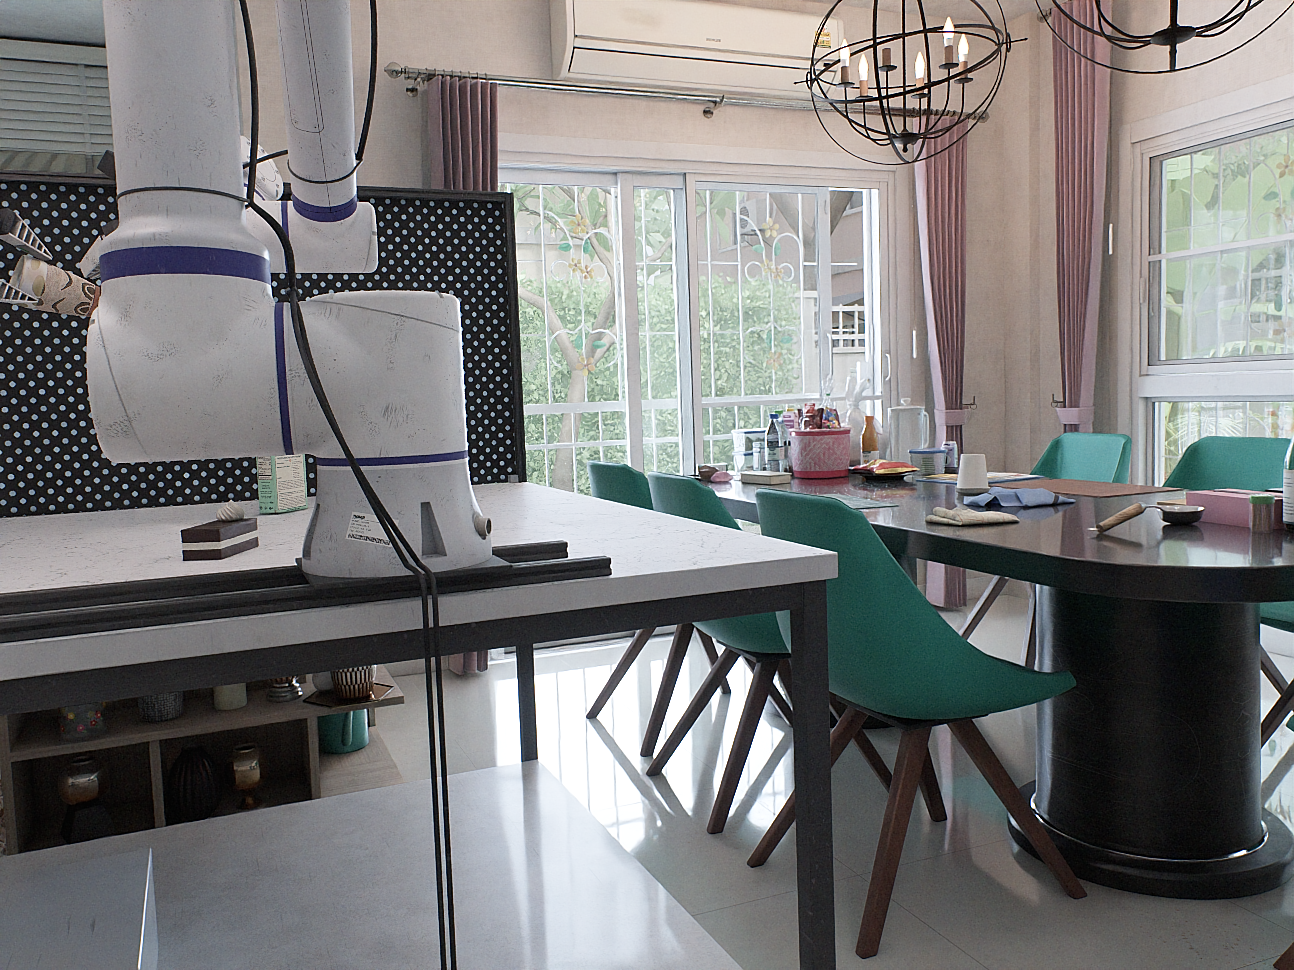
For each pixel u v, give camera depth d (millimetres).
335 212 1451
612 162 4333
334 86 1318
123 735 2354
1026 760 2978
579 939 1648
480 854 1965
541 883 1840
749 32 4296
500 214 2402
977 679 2026
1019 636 4393
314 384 973
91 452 2108
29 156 4786
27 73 4787
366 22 3929
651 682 3898
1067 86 4473
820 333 4843
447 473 1099
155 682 985
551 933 1669
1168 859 2224
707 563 1219
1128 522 2302
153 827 2431
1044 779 2441
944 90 4925
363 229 1493
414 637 1077
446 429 1097
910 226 4903
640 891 1797
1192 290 4260
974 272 5058
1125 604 2226
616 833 2584
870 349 5040
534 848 1981
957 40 4934
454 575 1076
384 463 1064
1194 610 2189
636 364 4501
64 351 2079
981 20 4959
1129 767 2249
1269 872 2192
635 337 4491
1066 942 2023
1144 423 4539
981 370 5112
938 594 4920
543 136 4199
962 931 2074
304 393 1038
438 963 1595
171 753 2617
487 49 4105
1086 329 4489
